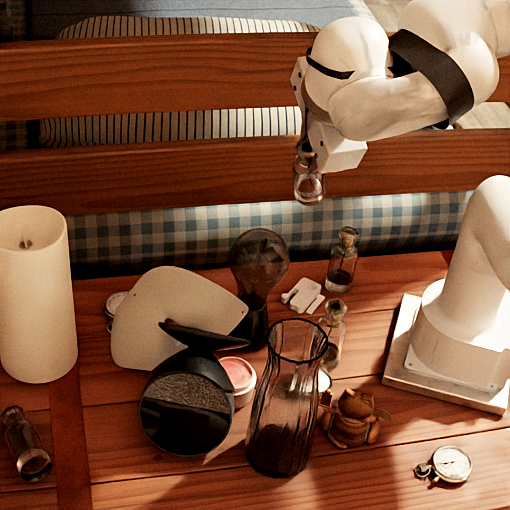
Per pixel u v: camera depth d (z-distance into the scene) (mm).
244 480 1025
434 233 1536
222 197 1300
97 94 1134
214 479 1022
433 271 1339
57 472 1005
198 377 999
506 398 1133
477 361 1114
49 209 1026
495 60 818
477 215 1008
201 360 1017
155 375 1010
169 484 1010
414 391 1147
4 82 1089
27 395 1086
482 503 1027
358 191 1351
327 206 1466
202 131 1438
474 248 1043
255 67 1160
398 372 1152
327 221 1471
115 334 1136
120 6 1905
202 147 1233
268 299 1259
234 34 1136
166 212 1403
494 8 810
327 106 846
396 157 1321
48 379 1101
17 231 1022
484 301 1079
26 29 1812
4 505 963
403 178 1353
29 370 1083
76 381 1111
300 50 1156
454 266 1082
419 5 830
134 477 1013
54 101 1126
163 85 1147
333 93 828
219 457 1046
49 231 1019
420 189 1377
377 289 1296
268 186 1305
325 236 1484
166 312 1110
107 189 1243
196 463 1037
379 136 841
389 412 1123
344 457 1063
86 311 1206
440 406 1138
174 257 1443
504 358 1111
